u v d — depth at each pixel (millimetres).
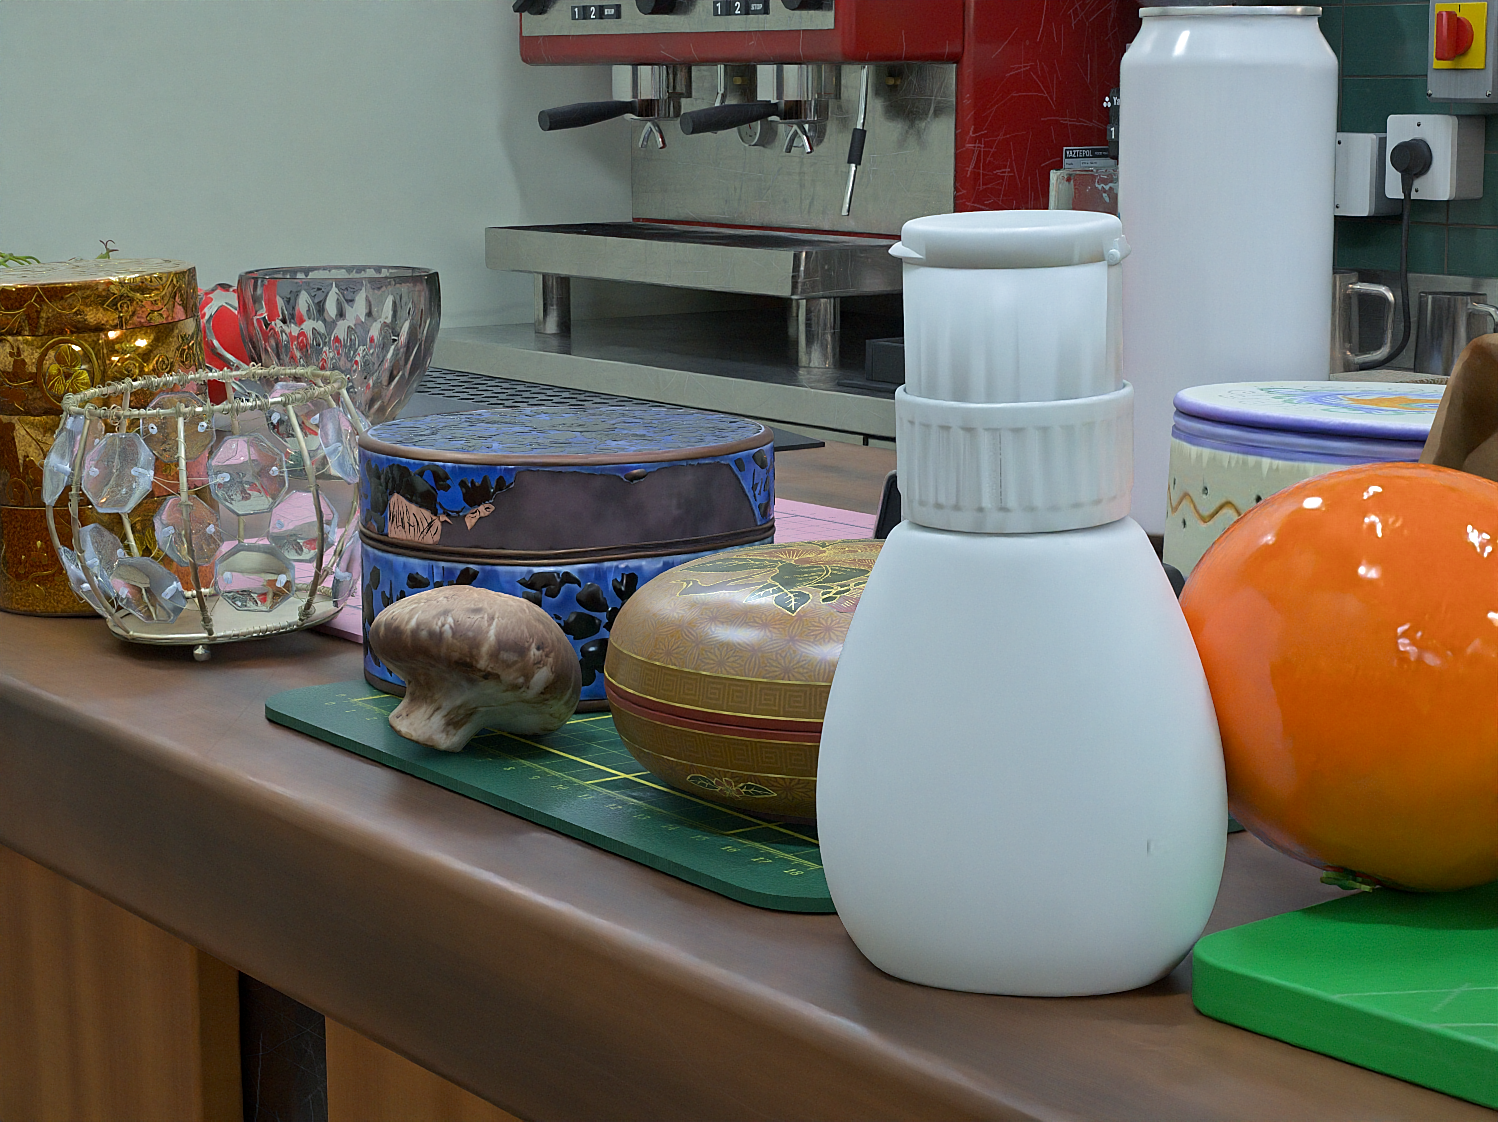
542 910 528
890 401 2780
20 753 716
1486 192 2960
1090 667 457
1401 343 2982
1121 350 465
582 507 660
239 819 621
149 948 1104
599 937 513
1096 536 461
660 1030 498
